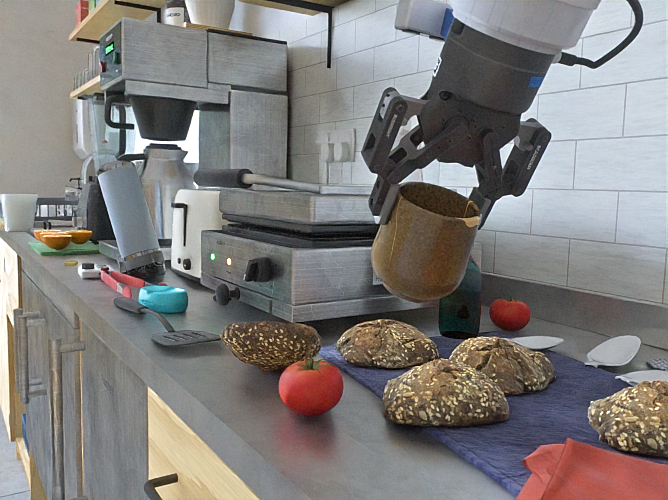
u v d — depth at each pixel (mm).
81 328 1149
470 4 392
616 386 646
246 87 1567
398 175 464
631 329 855
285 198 875
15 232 2284
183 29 1459
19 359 1501
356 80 1401
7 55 3473
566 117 938
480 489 427
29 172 3593
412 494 417
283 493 442
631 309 854
